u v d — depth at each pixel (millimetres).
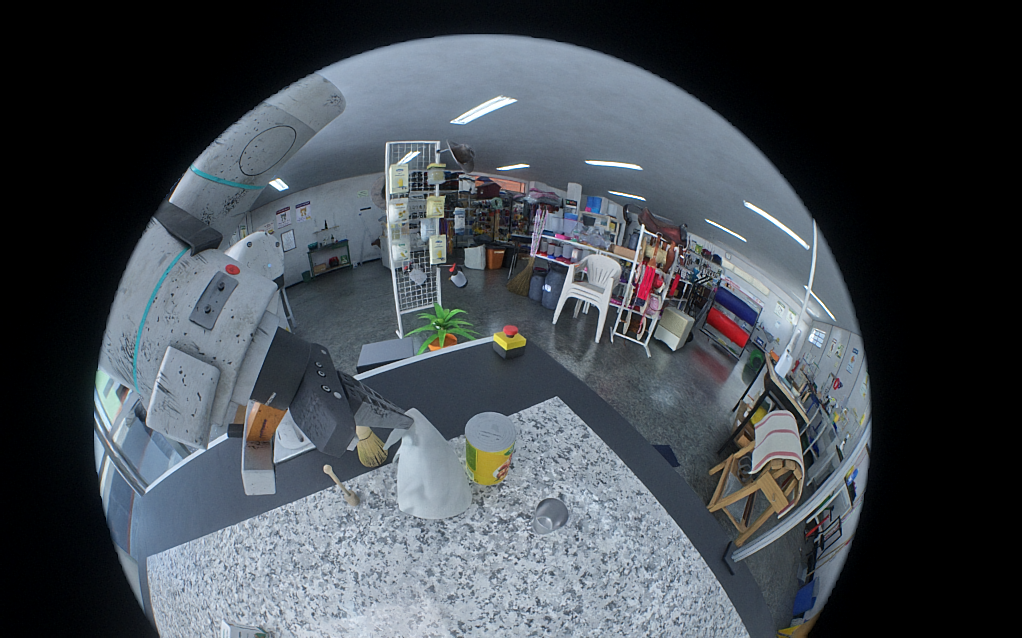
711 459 1351
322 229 4157
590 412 543
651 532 339
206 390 55
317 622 217
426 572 302
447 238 4929
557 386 602
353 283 3996
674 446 1439
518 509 378
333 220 4236
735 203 972
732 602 195
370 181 3891
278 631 180
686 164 947
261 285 78
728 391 2082
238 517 298
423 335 2288
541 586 292
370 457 435
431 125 1532
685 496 385
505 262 4617
